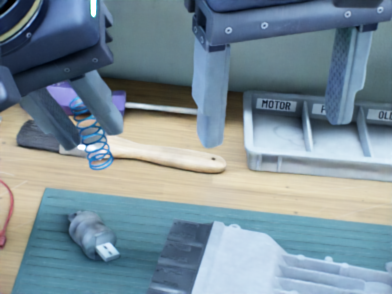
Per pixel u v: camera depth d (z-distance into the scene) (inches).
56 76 26.18
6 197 34.73
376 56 41.94
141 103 40.06
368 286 30.43
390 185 37.70
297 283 29.82
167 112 40.79
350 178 37.79
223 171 37.46
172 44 42.22
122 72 43.06
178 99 41.79
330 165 37.47
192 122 40.30
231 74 42.81
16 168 36.32
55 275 31.21
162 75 43.03
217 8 20.50
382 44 41.63
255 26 21.09
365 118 41.22
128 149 37.28
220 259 30.08
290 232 34.36
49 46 25.27
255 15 20.91
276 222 34.77
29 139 37.33
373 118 41.19
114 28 41.98
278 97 40.80
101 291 30.78
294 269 30.32
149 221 34.16
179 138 39.16
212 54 21.79
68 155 37.39
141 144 37.61
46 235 32.91
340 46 23.46
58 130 28.64
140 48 42.41
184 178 36.81
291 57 42.21
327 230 34.66
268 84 42.96
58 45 25.26
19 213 34.01
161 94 42.02
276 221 34.82
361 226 35.05
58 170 36.47
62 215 33.96
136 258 32.35
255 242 30.97
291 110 41.08
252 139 37.67
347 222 35.18
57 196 34.85
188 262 29.82
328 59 42.16
